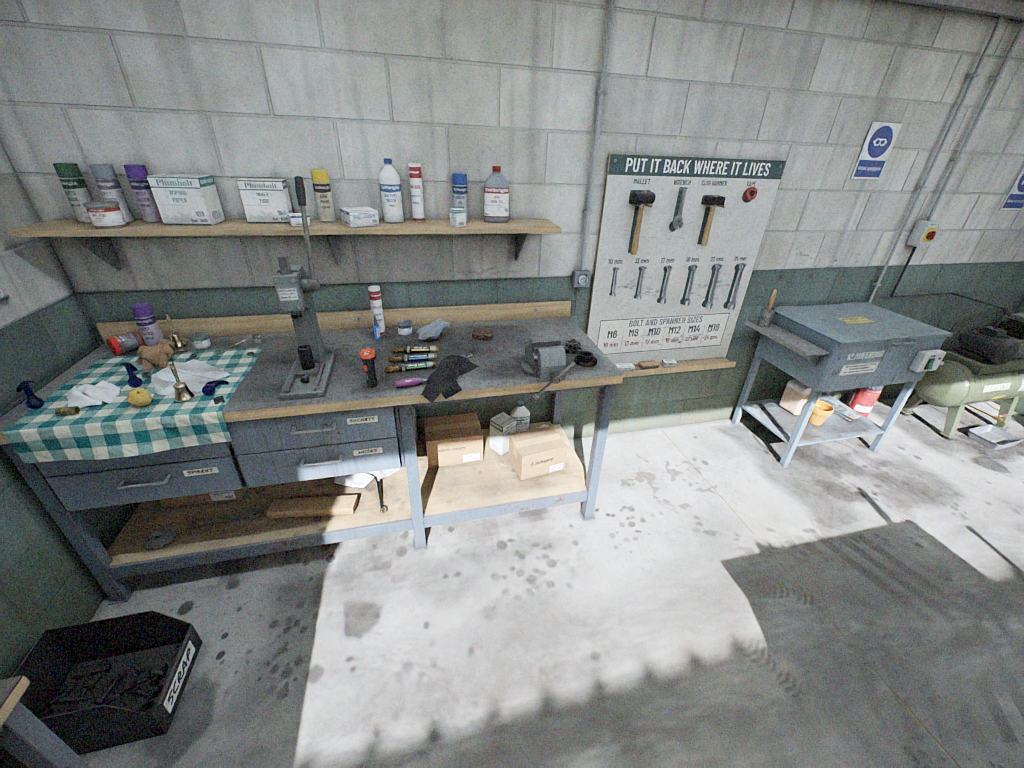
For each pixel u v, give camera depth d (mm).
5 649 1366
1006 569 2096
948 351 3001
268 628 1706
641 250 2294
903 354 2423
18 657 1405
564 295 2337
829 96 2160
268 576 1903
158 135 1600
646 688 1573
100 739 1333
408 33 1635
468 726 1450
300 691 1520
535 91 1832
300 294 1496
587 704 1521
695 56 1919
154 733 1384
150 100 1548
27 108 1481
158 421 1417
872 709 1544
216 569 1923
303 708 1476
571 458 2398
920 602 1922
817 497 2476
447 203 1963
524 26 1712
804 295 2759
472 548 2076
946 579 2032
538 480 2233
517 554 2055
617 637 1731
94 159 1589
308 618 1747
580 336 2150
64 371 1688
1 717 790
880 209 2576
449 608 1809
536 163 1973
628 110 1960
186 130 1613
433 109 1773
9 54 1410
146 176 1542
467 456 2307
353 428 1633
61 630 1457
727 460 2739
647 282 2400
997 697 1595
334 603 1807
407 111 1754
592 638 1724
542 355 1633
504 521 2230
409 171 1804
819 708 1539
